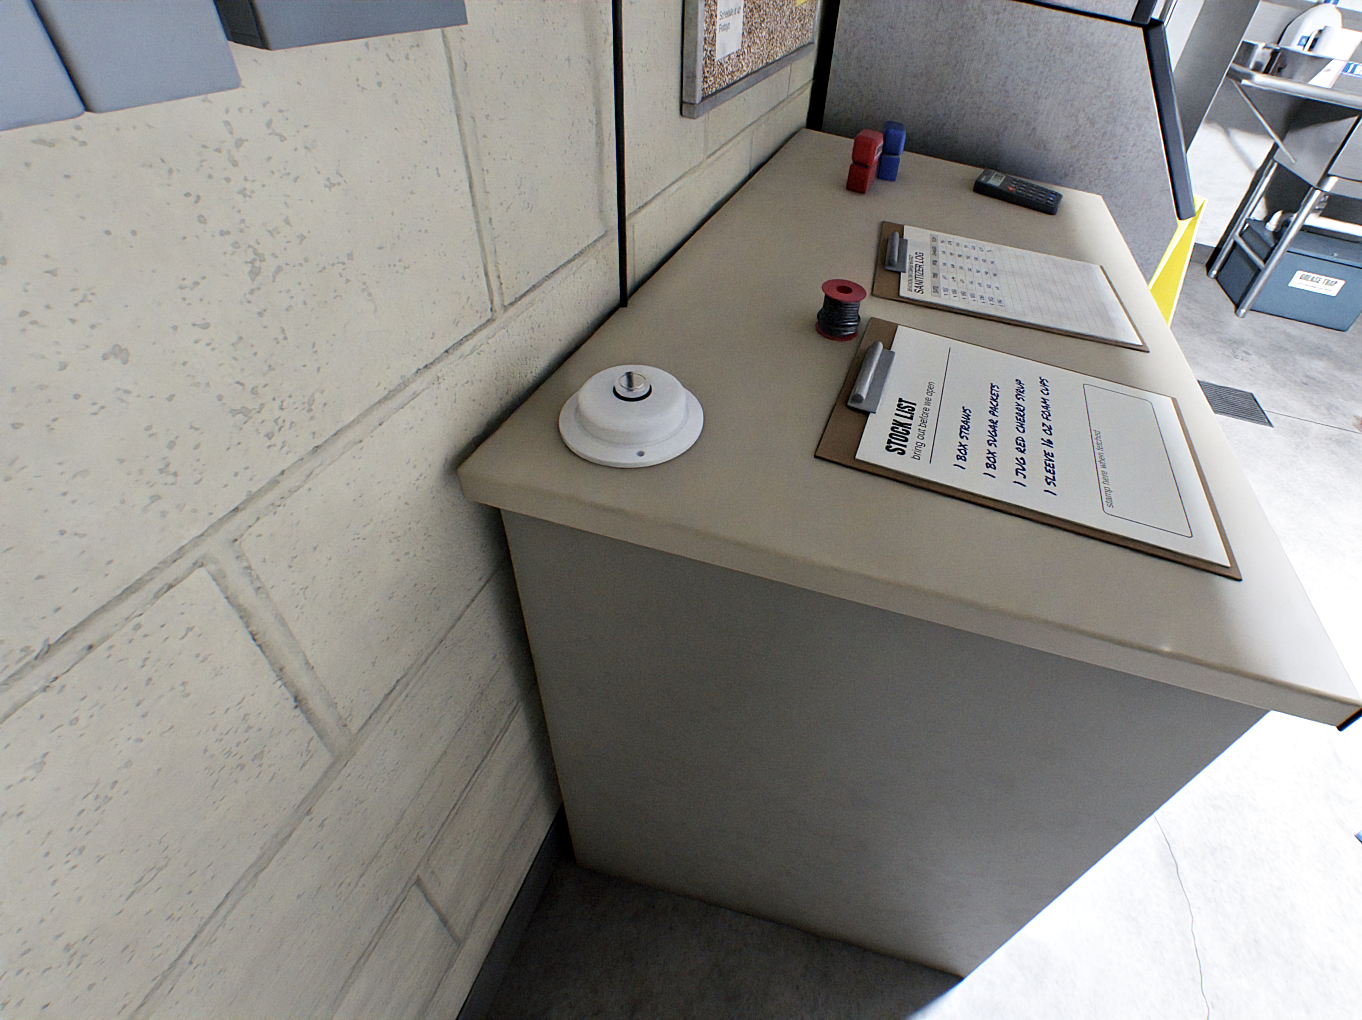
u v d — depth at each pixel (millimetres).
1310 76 2257
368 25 264
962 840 600
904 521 437
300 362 294
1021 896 648
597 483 417
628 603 476
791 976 799
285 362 287
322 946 413
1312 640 413
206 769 297
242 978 351
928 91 1226
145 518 245
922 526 436
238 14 223
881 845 639
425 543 417
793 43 993
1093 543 451
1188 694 419
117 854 266
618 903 827
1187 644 394
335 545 342
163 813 282
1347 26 2565
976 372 599
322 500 326
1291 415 2155
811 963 812
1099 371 651
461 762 535
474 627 503
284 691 332
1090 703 444
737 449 466
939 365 598
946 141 1272
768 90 969
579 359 520
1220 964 884
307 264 286
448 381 400
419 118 328
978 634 423
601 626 501
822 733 534
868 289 712
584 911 815
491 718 570
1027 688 447
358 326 322
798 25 997
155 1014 302
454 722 508
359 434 339
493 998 737
